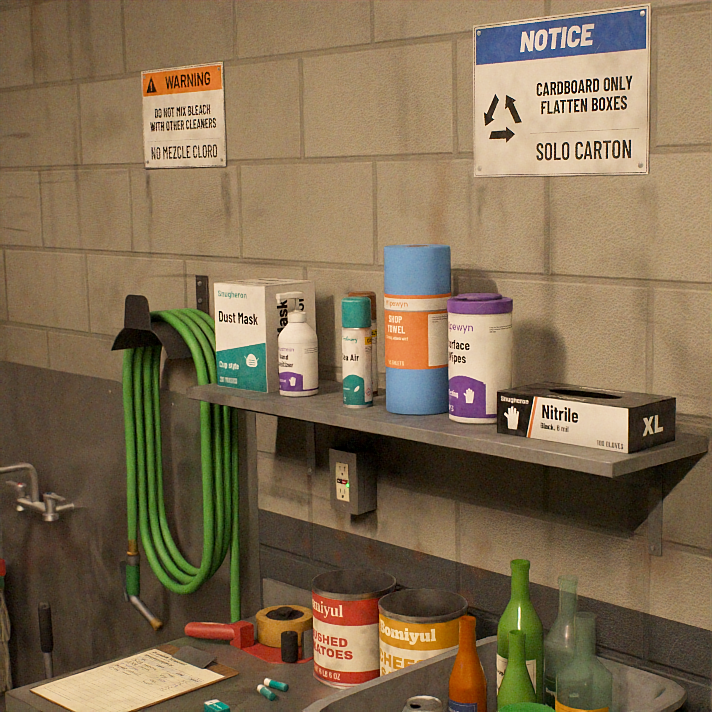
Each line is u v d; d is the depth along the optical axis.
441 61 2.302
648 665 2.117
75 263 3.254
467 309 2.089
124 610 3.256
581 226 2.121
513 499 2.289
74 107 3.181
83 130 3.163
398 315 2.196
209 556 2.780
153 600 3.155
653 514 2.072
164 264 2.977
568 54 2.100
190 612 3.046
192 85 2.822
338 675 2.389
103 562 3.304
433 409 2.211
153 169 2.969
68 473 3.383
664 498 2.060
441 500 2.417
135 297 2.763
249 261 2.753
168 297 2.980
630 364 2.080
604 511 2.148
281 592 2.764
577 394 2.084
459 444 2.036
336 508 2.550
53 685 2.421
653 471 2.054
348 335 2.277
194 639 2.660
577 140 2.105
